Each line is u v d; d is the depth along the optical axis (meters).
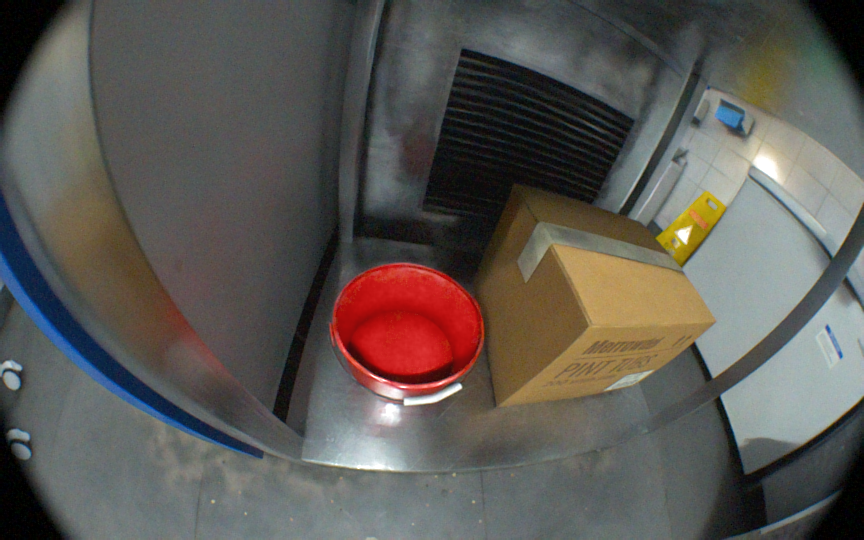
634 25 0.286
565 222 0.382
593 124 0.503
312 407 0.345
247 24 0.133
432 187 0.627
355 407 0.363
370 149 0.553
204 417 0.111
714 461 0.477
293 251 0.427
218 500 0.283
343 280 0.539
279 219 0.346
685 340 0.334
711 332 0.788
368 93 0.468
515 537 0.366
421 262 0.631
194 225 0.164
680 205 1.528
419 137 0.540
